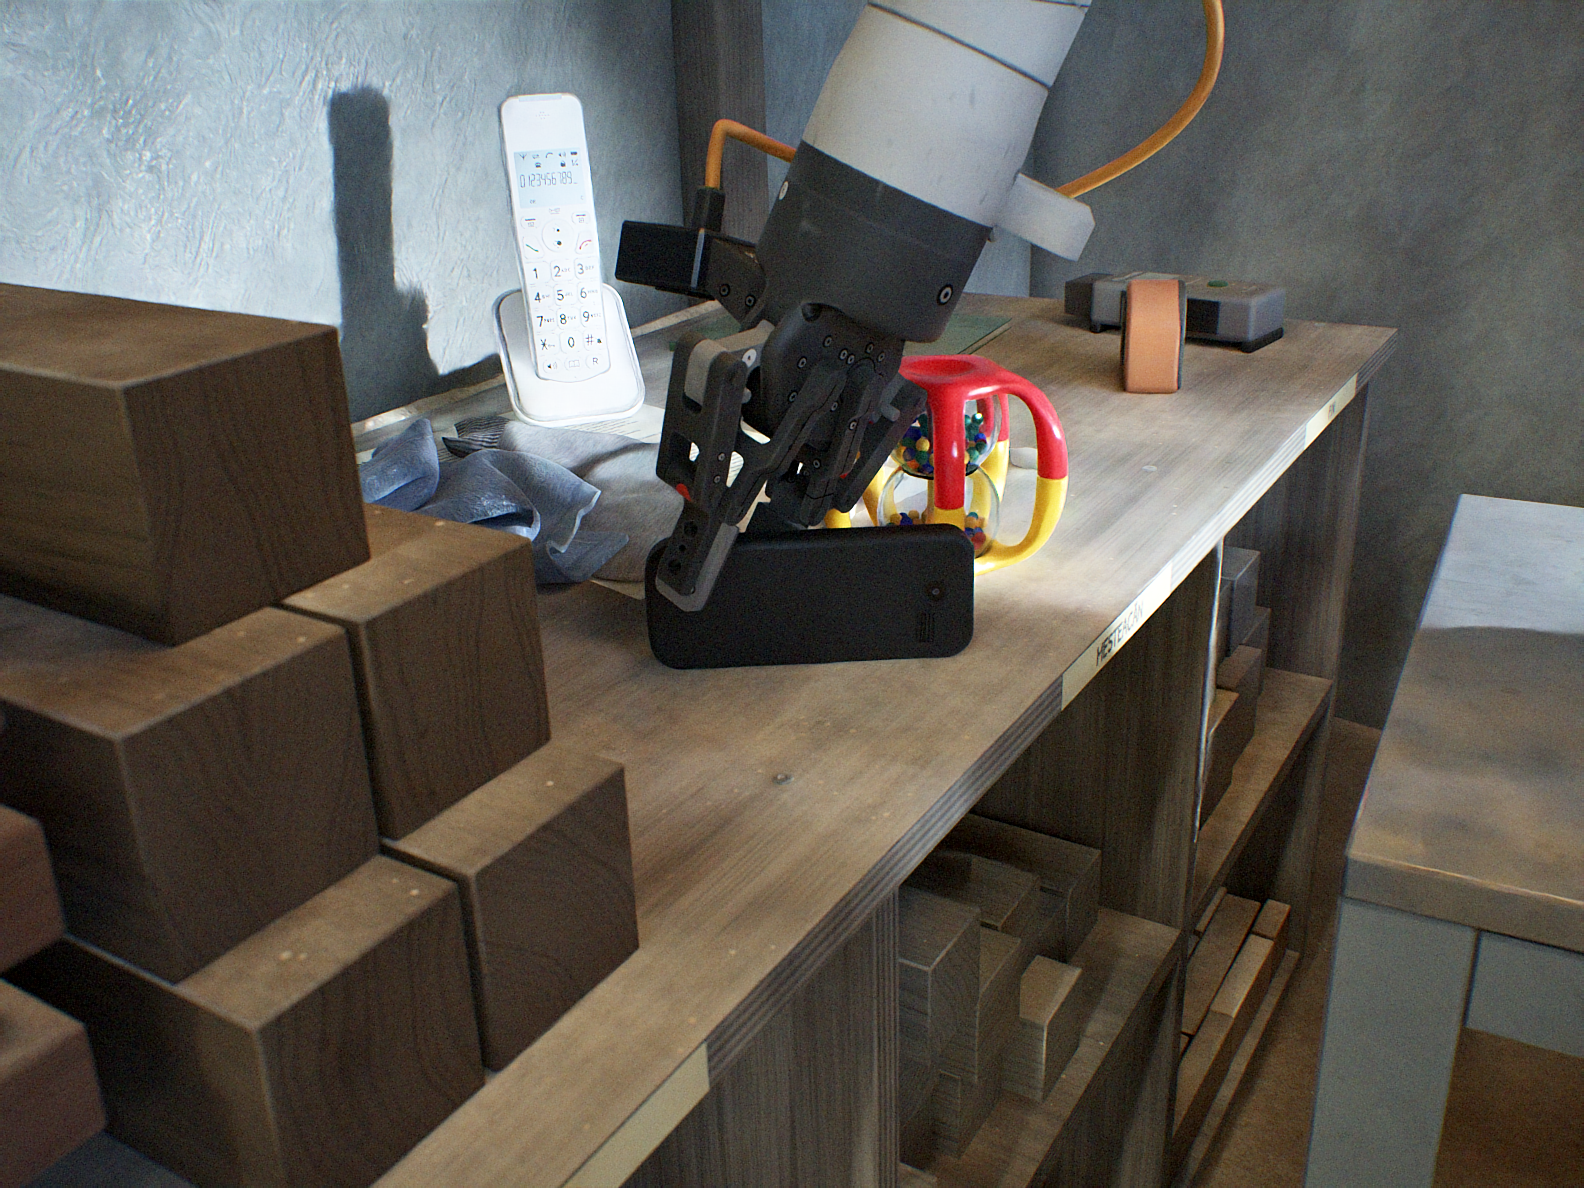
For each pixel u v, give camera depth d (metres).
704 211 0.578
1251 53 1.648
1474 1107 1.206
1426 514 1.673
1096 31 1.764
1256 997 1.177
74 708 0.302
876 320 0.507
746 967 0.409
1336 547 1.124
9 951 0.271
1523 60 1.468
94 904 0.319
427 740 0.365
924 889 0.745
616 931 0.406
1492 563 0.638
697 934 0.424
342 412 0.356
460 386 1.075
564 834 0.378
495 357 1.100
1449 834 0.445
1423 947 0.437
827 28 1.410
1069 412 0.897
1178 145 1.738
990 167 0.496
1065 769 0.877
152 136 0.832
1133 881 0.878
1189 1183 1.028
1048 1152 0.715
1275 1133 1.188
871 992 0.503
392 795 0.358
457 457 0.856
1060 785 0.883
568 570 0.677
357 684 0.348
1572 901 0.412
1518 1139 1.172
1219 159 1.710
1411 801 0.463
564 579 0.662
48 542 0.340
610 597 0.656
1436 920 0.433
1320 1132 0.476
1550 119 1.468
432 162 1.014
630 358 0.930
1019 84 0.488
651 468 0.816
